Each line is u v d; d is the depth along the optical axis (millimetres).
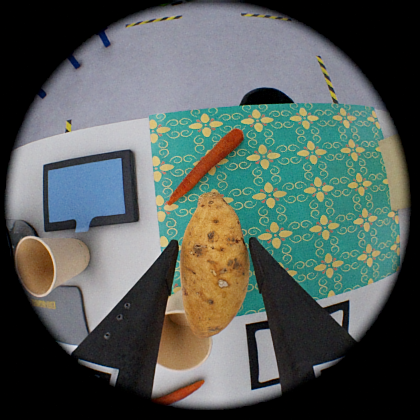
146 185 293
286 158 303
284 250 290
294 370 52
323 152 306
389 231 298
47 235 281
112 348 59
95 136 298
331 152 306
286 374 57
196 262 115
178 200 292
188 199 292
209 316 110
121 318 71
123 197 275
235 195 295
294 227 293
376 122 316
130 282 279
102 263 281
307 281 286
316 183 301
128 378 50
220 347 274
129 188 278
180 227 288
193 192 293
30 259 216
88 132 298
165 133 300
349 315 283
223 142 275
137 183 293
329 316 67
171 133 301
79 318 264
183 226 288
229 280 111
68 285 275
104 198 274
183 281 124
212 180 296
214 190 295
